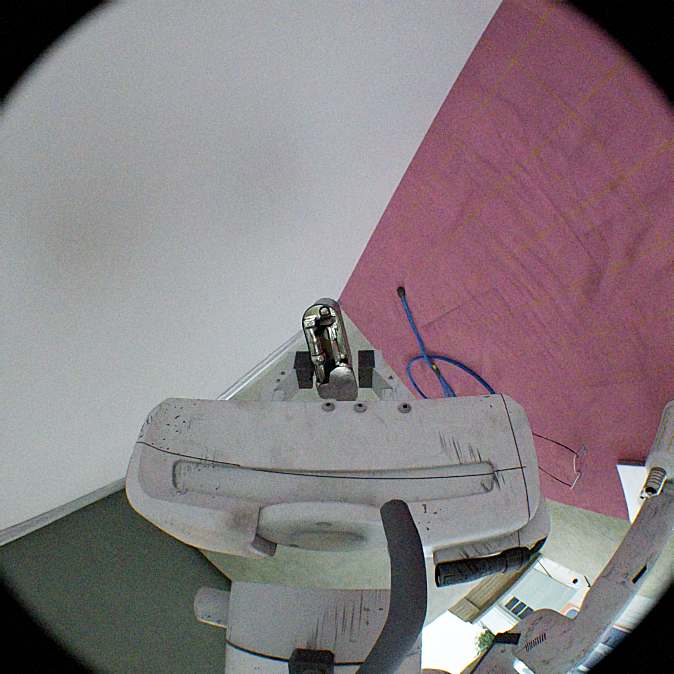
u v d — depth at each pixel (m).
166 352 0.320
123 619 0.821
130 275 0.170
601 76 0.086
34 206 0.071
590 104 0.117
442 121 0.258
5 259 0.072
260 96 0.121
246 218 0.224
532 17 0.085
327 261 0.495
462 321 0.492
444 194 0.339
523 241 0.288
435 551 0.107
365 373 0.185
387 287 0.631
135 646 0.690
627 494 0.294
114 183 0.104
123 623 0.791
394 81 0.168
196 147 0.125
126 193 0.115
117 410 0.329
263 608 0.069
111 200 0.111
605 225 0.185
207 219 0.188
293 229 0.303
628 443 0.277
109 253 0.138
